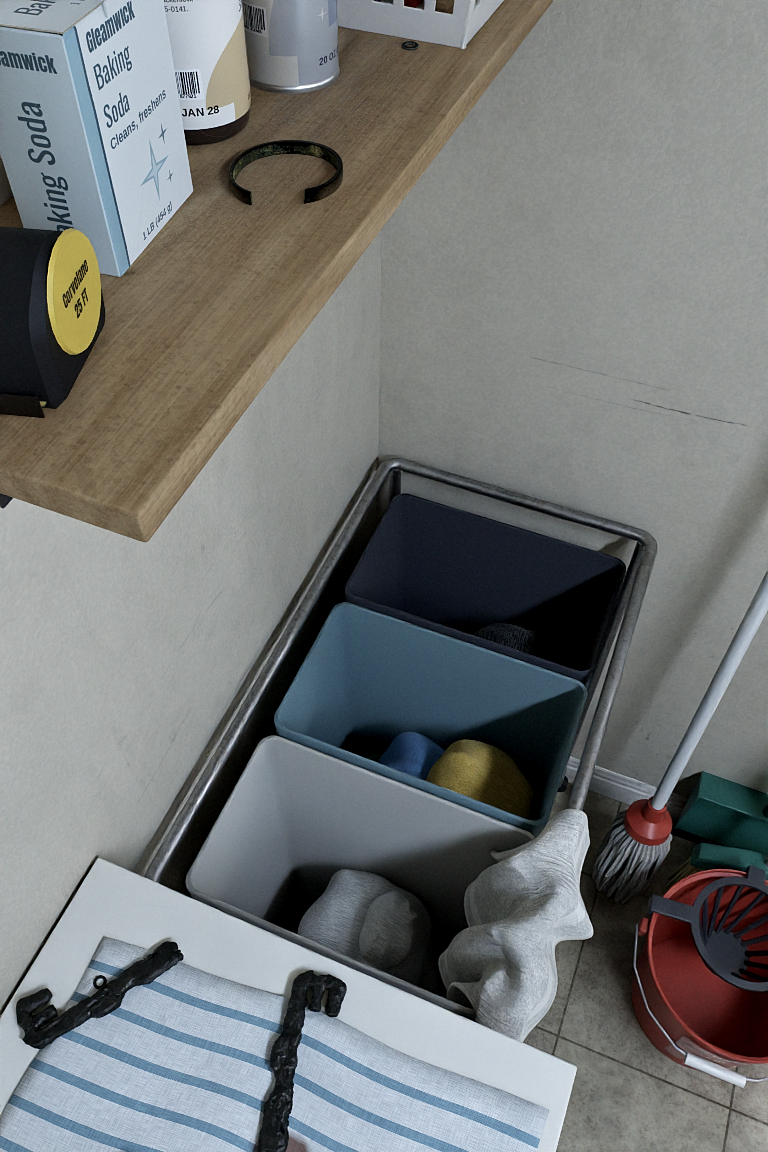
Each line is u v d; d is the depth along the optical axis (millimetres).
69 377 407
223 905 995
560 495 1334
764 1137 1518
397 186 537
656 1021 1425
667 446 1193
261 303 459
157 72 454
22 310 374
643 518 1303
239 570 1030
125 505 374
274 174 537
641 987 1450
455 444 1340
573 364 1156
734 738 1604
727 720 1573
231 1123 753
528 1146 744
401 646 1270
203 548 922
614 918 1744
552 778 1222
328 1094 766
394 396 1317
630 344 1102
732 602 1358
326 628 1226
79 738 800
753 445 1140
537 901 966
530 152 975
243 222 505
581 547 1313
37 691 713
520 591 1432
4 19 386
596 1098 1555
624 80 886
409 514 1402
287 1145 740
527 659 1202
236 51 527
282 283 470
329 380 1114
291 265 480
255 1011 806
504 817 1067
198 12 496
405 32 654
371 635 1279
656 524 1302
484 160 1002
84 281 407
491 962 956
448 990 995
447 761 1241
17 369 390
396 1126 752
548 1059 786
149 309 456
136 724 901
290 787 1213
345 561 1432
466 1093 768
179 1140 745
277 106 591
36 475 384
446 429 1325
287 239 495
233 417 425
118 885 877
